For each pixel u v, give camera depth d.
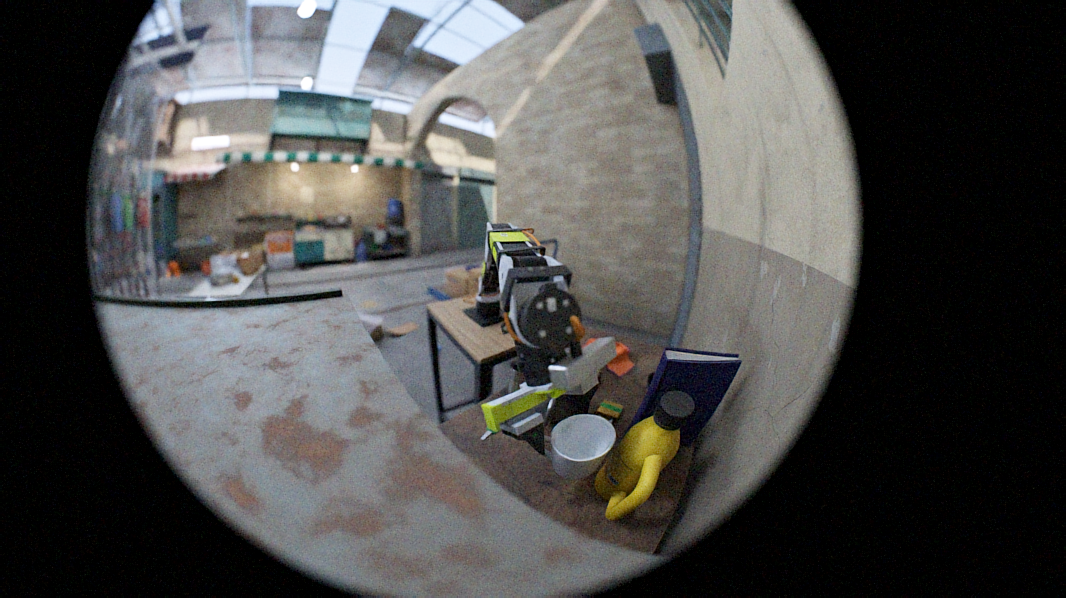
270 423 0.087
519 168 2.921
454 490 0.078
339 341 0.266
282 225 4.014
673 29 0.465
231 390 0.093
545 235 2.657
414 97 5.988
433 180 6.742
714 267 0.503
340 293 0.445
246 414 0.079
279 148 3.797
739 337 0.183
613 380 0.399
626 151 1.821
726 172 0.373
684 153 1.354
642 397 0.309
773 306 0.096
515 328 0.231
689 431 0.135
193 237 2.284
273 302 0.336
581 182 2.254
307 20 2.286
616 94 1.792
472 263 5.277
